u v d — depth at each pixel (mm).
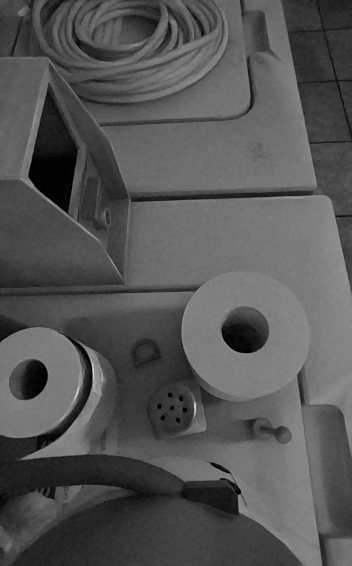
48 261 332
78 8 559
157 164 464
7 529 275
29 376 301
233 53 545
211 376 253
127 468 65
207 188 447
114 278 377
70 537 56
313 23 1985
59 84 281
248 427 330
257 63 534
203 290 281
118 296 390
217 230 419
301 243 406
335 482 326
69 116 309
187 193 452
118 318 380
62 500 313
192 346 263
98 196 335
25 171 228
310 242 406
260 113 492
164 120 499
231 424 332
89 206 329
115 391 338
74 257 325
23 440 335
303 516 300
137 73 483
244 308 278
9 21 608
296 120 483
